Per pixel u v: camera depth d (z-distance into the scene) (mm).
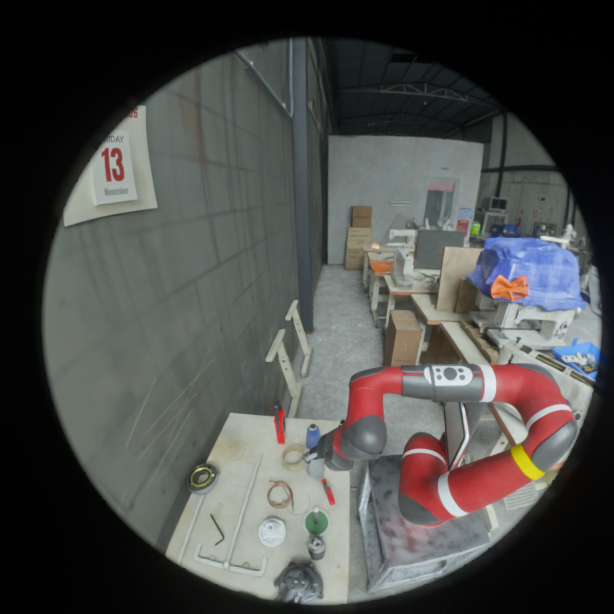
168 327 718
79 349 427
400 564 700
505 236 7892
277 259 1959
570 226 4857
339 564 593
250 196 1329
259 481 819
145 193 579
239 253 1226
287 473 849
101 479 443
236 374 1236
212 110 848
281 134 1880
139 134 517
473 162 5033
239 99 1065
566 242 1430
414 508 578
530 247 1146
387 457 1082
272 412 1944
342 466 557
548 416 409
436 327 2191
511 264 1187
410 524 822
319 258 5584
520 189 9008
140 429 595
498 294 1220
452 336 1674
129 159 494
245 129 1180
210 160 887
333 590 527
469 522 799
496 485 442
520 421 1002
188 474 797
